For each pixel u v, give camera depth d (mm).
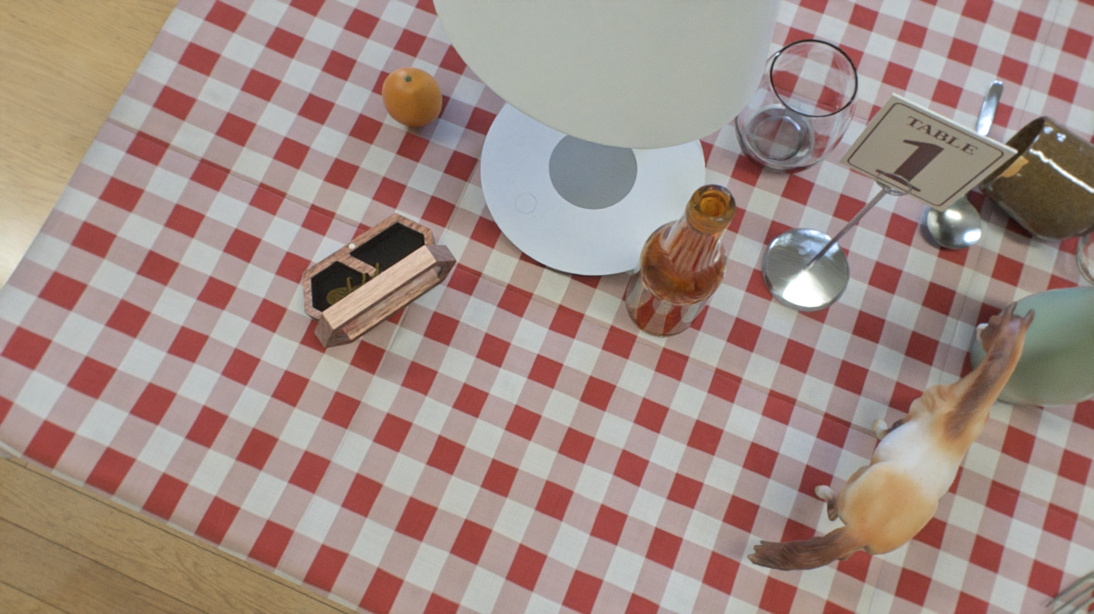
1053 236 659
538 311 685
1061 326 559
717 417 664
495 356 676
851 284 691
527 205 689
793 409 666
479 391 669
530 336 680
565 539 638
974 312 685
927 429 545
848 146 720
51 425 644
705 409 665
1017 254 697
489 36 407
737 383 671
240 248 696
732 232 702
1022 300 615
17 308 667
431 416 663
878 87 734
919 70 738
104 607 1317
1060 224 645
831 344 678
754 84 456
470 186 712
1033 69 738
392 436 658
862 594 631
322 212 705
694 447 658
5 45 746
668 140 434
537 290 689
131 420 653
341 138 722
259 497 638
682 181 695
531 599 622
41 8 755
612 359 675
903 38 745
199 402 661
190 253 692
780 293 682
